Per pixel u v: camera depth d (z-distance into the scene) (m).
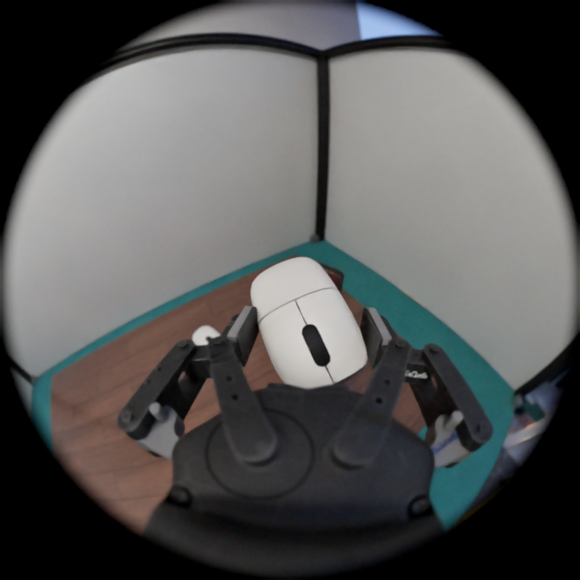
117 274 0.384
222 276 0.621
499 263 0.249
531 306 0.181
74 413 0.196
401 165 0.371
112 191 0.274
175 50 0.124
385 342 0.088
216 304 0.526
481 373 0.300
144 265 0.431
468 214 0.282
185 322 0.477
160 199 0.370
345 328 0.110
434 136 0.255
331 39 0.269
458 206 0.297
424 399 0.066
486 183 0.209
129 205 0.323
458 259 0.349
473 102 0.119
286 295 0.125
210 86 0.253
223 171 0.428
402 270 0.521
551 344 0.115
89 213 0.255
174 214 0.416
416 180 0.360
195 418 0.293
